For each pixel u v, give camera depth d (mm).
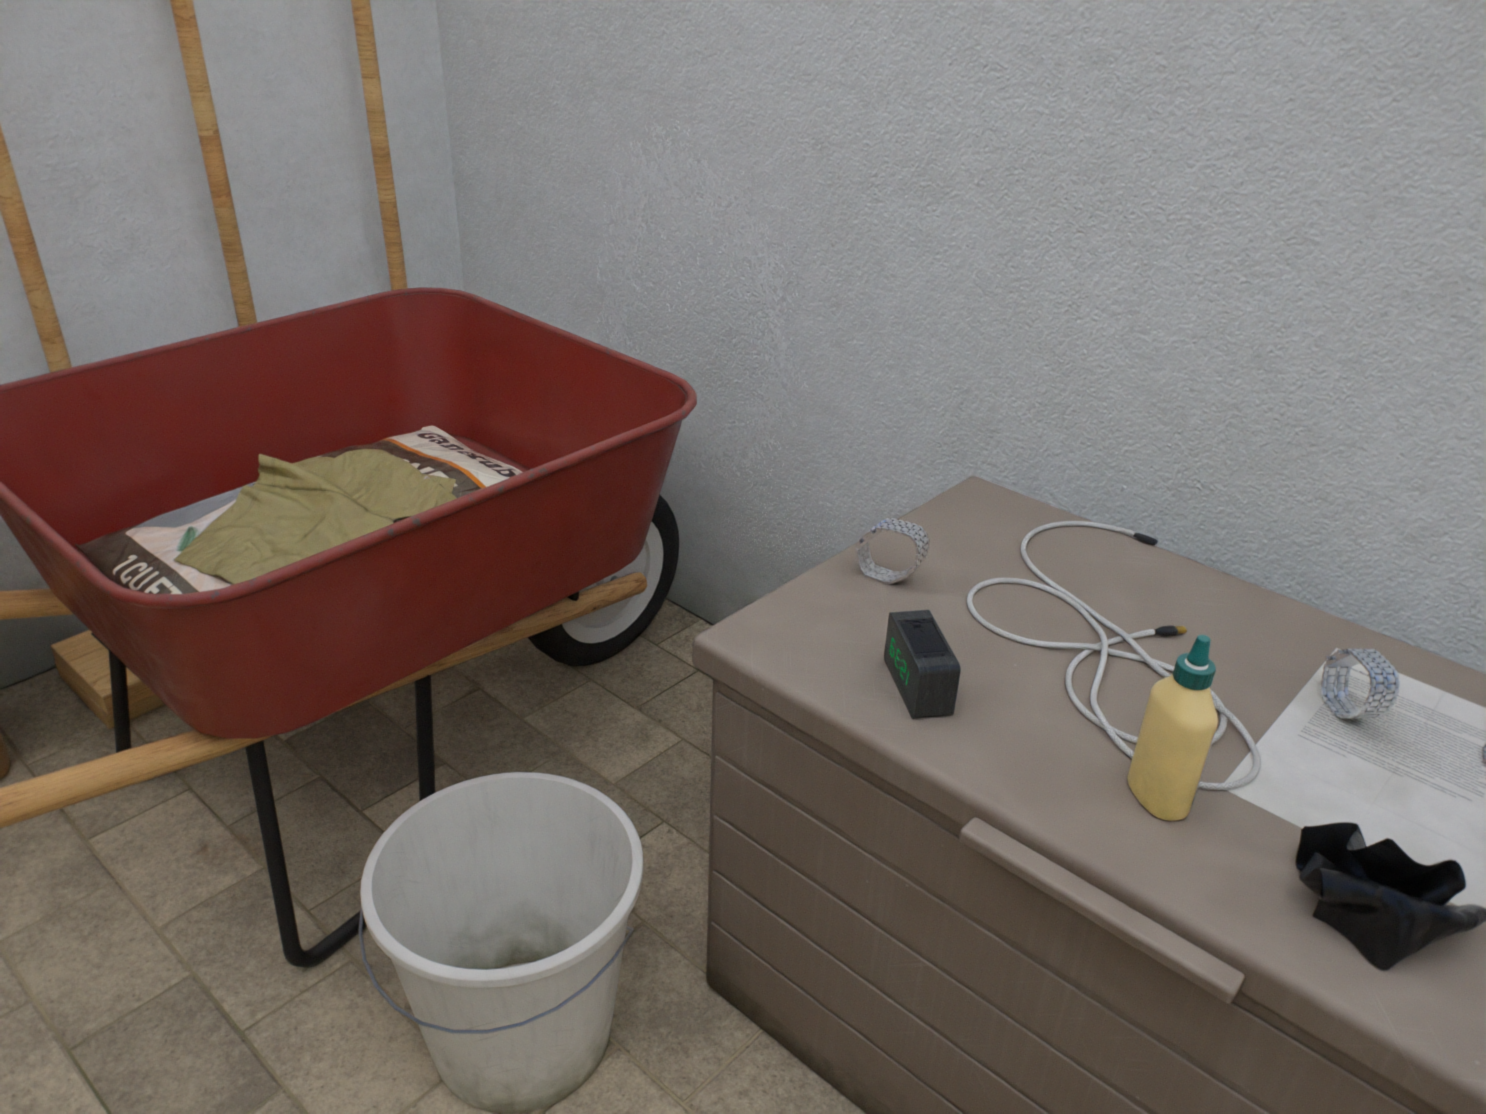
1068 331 1432
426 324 1864
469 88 2061
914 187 1506
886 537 1362
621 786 1771
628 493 1486
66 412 1525
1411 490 1226
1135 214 1319
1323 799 995
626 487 1476
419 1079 1335
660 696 1963
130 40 1703
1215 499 1381
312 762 1792
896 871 1112
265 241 1970
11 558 1855
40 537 1260
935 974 1125
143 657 1209
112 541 1509
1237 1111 924
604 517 1476
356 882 1591
